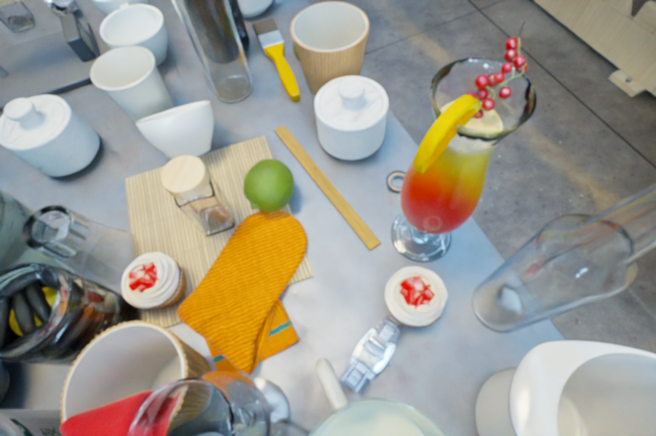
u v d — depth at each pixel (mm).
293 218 461
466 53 1779
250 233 456
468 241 444
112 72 508
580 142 1515
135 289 384
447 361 386
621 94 1613
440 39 1832
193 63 610
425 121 1607
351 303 419
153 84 489
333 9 491
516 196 1421
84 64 605
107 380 329
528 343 389
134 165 522
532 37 1802
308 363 392
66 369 403
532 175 1458
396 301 372
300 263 439
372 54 1811
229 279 430
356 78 473
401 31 1874
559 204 1396
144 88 479
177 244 459
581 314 1214
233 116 553
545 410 216
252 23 647
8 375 402
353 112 448
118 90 462
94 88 596
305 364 392
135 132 550
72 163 496
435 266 432
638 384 263
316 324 410
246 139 532
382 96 457
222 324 391
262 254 442
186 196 370
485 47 1790
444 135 226
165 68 608
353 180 491
